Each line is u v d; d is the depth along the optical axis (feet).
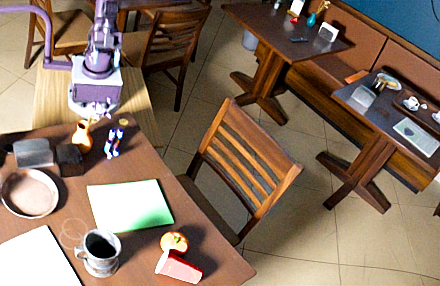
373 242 5.338
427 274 4.717
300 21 9.068
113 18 3.498
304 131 8.538
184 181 4.352
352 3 9.962
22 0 9.981
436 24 7.980
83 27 7.187
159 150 4.168
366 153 6.615
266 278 4.297
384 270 4.683
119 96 4.311
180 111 7.908
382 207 6.166
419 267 4.823
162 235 2.603
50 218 2.308
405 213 6.230
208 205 4.069
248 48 11.892
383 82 6.441
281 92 9.842
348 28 9.691
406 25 8.653
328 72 8.882
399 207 6.413
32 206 2.319
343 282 4.373
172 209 2.931
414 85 8.093
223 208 5.617
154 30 6.083
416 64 8.083
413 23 8.494
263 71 8.677
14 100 6.196
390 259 4.934
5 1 9.527
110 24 3.467
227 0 15.912
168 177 3.309
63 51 6.416
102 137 3.513
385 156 6.268
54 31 6.641
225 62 10.700
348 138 8.628
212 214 3.941
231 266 2.455
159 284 2.092
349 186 6.554
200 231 2.770
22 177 2.550
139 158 3.425
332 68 9.180
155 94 8.196
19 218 2.158
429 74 7.785
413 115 5.855
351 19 9.612
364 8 9.656
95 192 2.770
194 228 2.786
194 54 9.962
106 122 3.752
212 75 9.793
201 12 6.684
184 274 2.132
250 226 3.611
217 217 3.914
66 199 2.582
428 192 7.021
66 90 4.444
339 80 8.630
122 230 2.482
